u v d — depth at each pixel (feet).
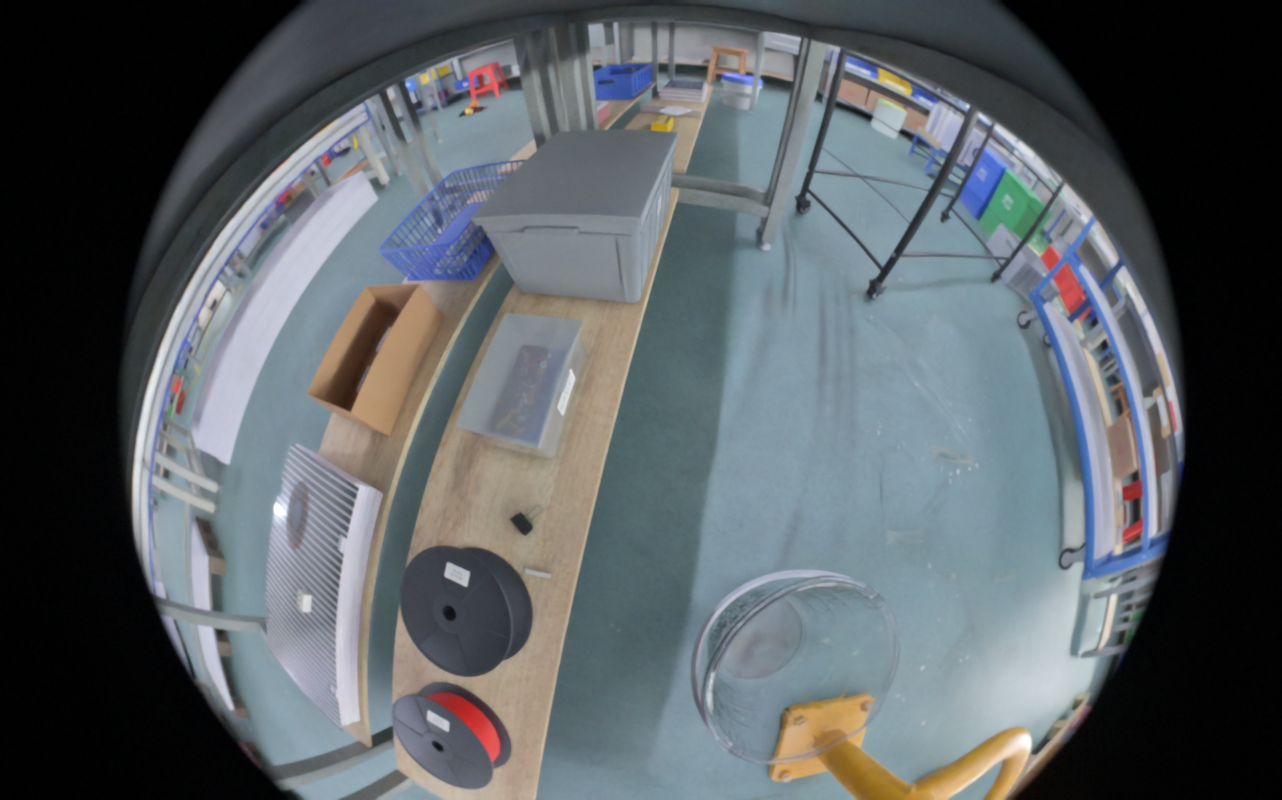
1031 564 1.626
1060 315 2.186
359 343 1.918
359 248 3.772
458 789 0.753
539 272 1.948
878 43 0.477
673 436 2.394
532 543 1.523
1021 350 2.822
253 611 1.295
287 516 1.210
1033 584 1.510
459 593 1.160
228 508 1.818
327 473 1.361
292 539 1.151
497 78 7.811
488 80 7.831
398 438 1.749
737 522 2.134
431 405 2.516
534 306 2.142
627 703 1.606
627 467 2.304
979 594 1.662
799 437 2.375
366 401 1.517
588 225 1.529
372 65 0.393
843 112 6.968
